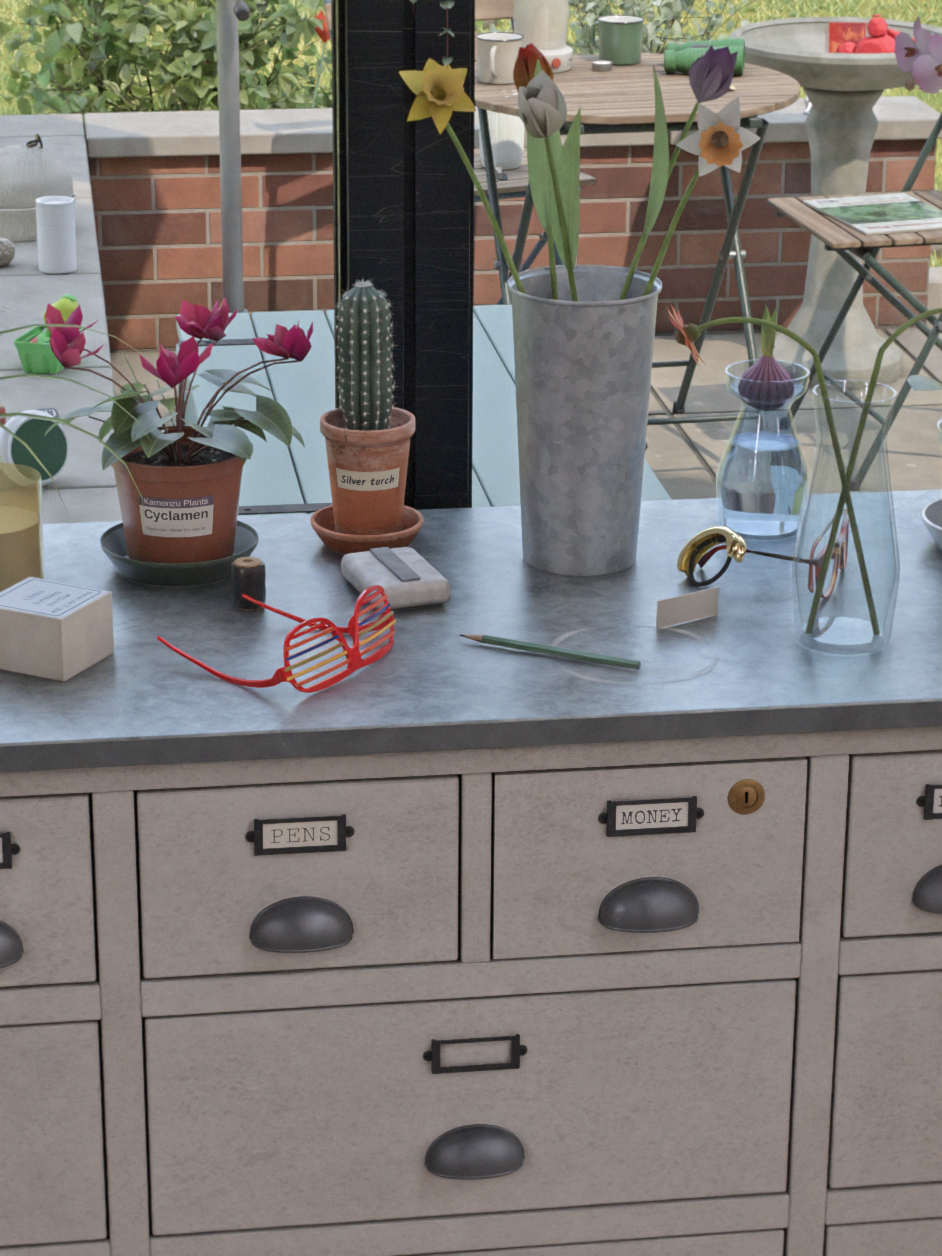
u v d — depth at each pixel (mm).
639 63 5727
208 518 2467
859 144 6157
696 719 2231
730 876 2312
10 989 2263
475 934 2298
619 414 2457
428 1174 2365
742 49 5582
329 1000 2300
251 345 4398
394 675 2291
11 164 5387
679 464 5751
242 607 2419
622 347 2435
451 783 2253
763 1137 2396
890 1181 2426
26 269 5218
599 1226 2402
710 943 2330
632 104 5345
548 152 2318
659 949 2331
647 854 2296
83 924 2251
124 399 2453
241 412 2451
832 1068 2383
